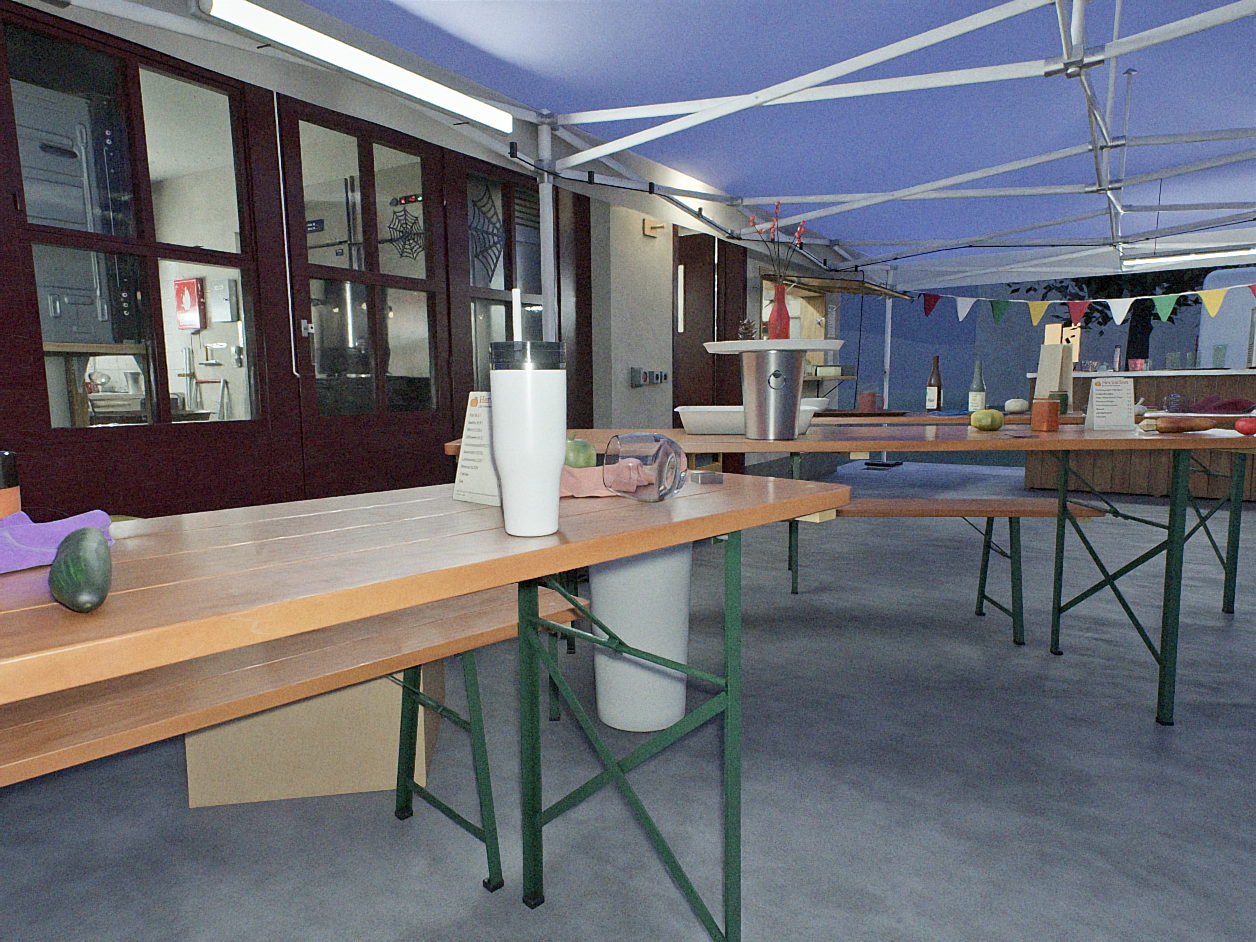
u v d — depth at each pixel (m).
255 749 1.774
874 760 1.946
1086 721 2.169
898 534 4.722
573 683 2.445
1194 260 6.848
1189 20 2.225
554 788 1.823
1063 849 1.591
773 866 1.531
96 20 2.051
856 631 2.925
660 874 1.508
